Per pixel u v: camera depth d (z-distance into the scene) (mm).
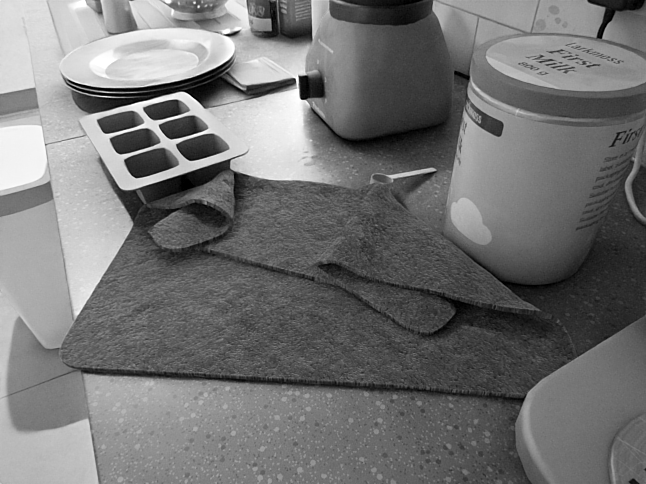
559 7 592
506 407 332
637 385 308
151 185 485
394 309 388
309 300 407
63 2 1179
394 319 384
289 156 596
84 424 1330
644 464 267
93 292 421
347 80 568
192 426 328
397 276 406
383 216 455
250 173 569
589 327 383
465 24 738
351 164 578
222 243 460
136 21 1063
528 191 358
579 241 388
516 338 371
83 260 460
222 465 307
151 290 421
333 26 579
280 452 312
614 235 467
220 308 403
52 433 1312
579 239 386
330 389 347
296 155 598
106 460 311
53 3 1169
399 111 597
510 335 373
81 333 386
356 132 595
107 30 1004
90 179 568
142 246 466
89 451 1271
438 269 404
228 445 317
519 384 341
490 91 342
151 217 499
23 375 1457
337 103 590
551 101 315
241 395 345
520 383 341
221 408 337
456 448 311
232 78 769
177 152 530
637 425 284
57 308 1426
